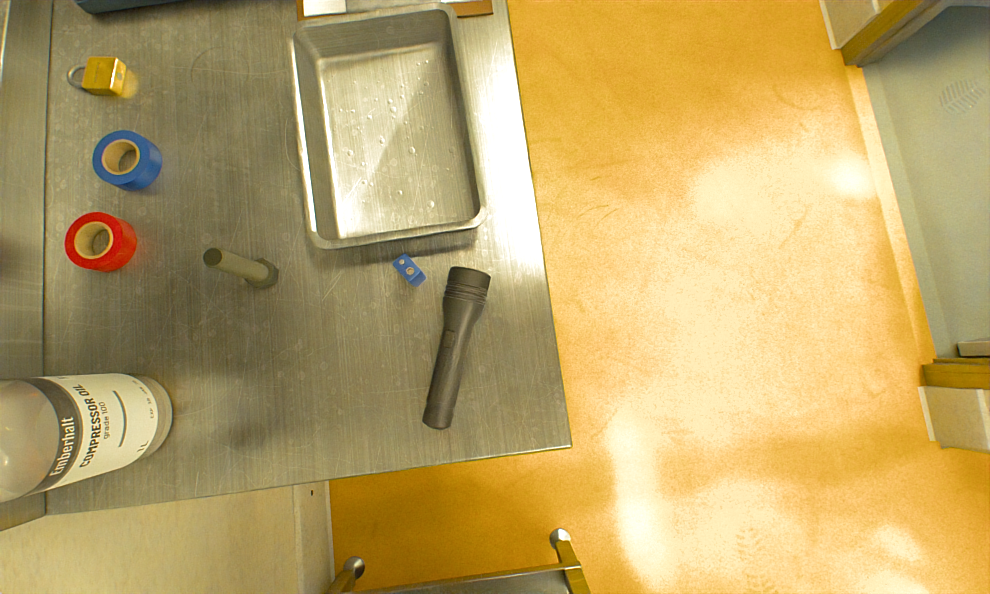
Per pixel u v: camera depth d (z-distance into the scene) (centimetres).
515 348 48.8
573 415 135.2
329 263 50.2
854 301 139.9
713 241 142.6
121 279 49.9
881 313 139.3
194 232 50.7
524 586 108.3
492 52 53.7
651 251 142.2
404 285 49.8
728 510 131.4
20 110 49.2
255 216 50.9
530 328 49.1
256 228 50.7
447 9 49.0
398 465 47.1
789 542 130.2
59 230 50.7
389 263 50.2
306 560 115.4
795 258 141.8
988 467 132.8
